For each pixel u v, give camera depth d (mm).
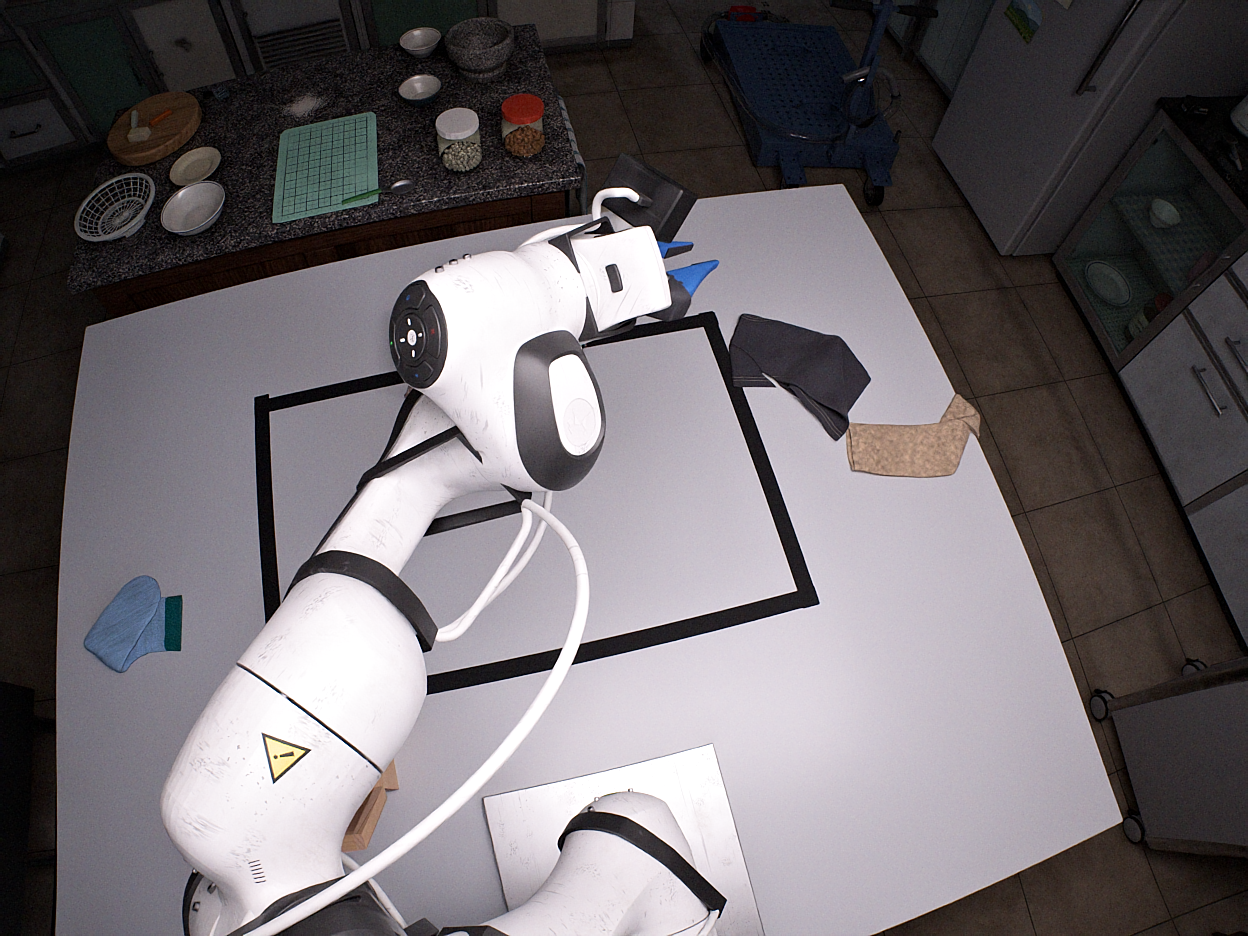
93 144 2597
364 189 1379
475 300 470
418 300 467
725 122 2698
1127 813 1617
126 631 986
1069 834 908
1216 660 1803
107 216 1357
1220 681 1292
